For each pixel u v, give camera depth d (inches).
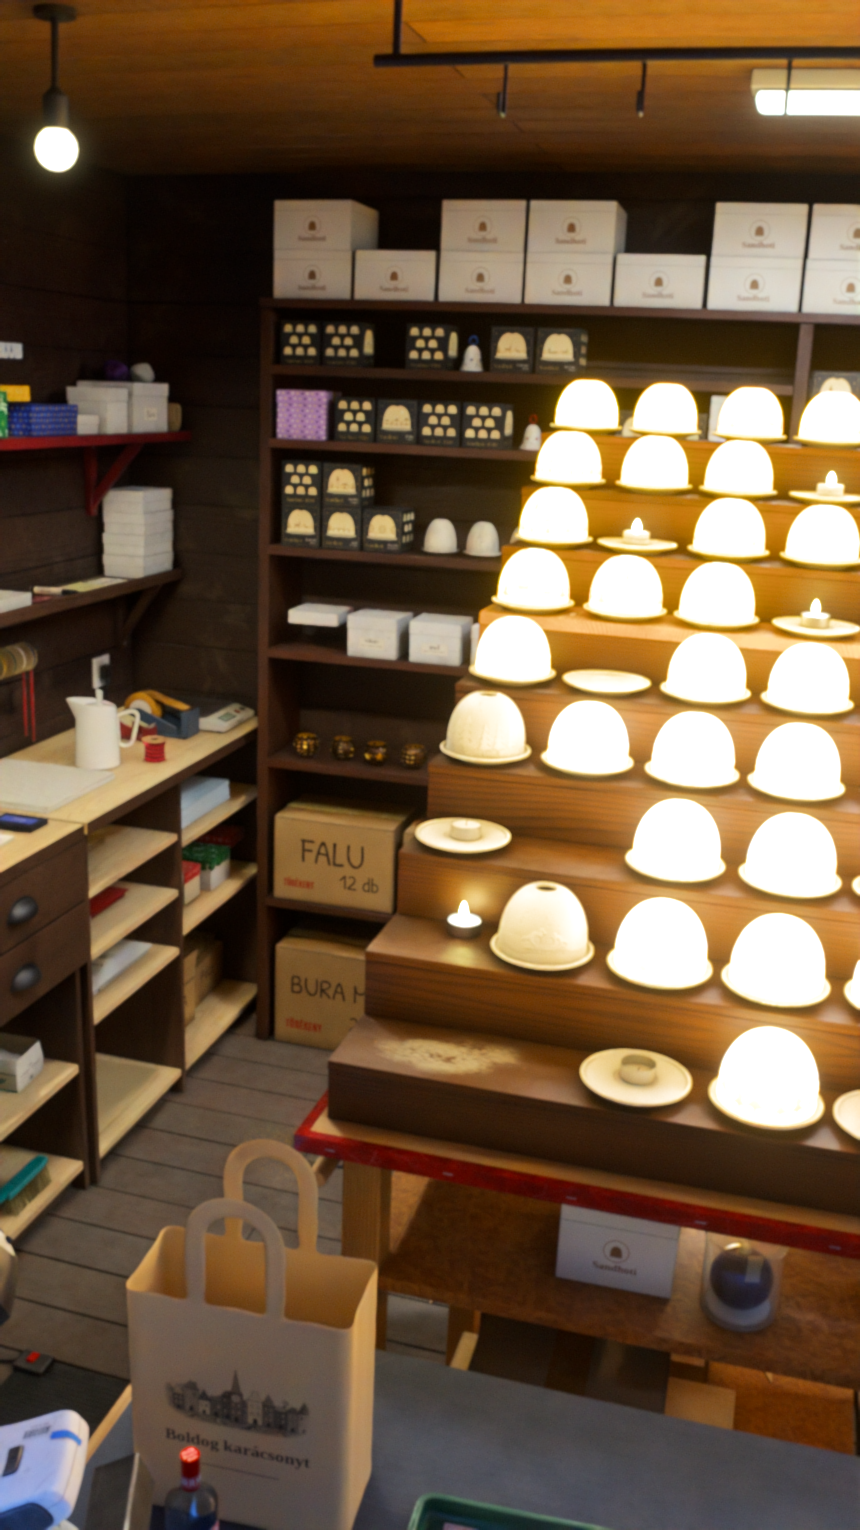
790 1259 59.67
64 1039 115.39
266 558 133.59
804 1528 42.91
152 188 136.54
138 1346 41.10
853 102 81.51
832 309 113.13
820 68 81.41
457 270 121.13
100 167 131.87
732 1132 51.07
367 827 138.27
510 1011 57.61
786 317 113.74
